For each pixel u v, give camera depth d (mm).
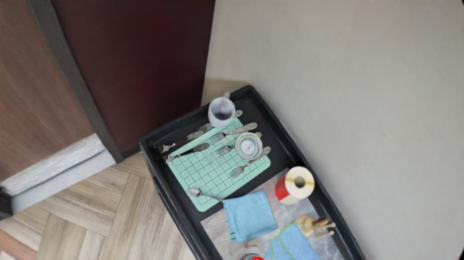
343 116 667
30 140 1253
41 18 642
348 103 629
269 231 786
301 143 918
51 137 1344
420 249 478
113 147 1548
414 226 498
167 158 882
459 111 304
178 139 932
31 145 1290
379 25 431
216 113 962
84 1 697
